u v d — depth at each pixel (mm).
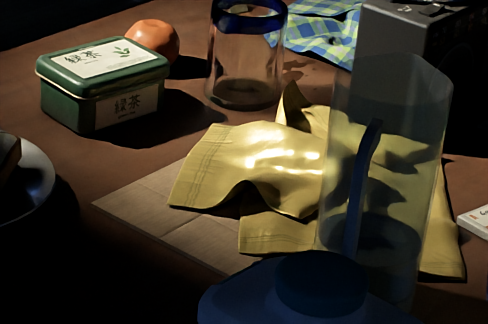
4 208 1133
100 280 1066
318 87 1442
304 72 1475
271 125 1269
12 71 1412
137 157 1261
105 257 1097
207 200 1183
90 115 1278
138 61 1313
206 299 881
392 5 1298
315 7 1647
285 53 1519
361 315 857
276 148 1238
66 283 1058
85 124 1281
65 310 1024
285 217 1155
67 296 1042
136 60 1315
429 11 1285
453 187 1260
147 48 1346
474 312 1070
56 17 3389
